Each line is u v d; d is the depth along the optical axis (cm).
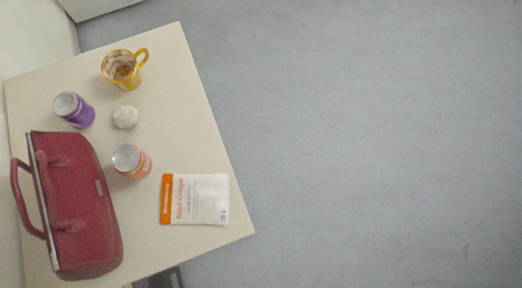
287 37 179.9
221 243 77.2
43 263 77.4
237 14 186.7
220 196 80.1
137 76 88.1
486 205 144.5
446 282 134.7
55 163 68.1
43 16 147.9
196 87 92.1
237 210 79.8
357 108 163.4
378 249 140.1
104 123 89.4
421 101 163.2
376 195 148.1
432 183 148.9
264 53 177.0
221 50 178.8
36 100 92.8
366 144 156.7
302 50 176.6
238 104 167.1
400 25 179.4
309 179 152.1
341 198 148.4
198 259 142.0
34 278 76.3
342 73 170.7
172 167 84.3
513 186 146.9
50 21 154.5
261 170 154.6
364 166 153.1
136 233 78.9
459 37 175.1
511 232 140.3
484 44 172.9
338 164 154.0
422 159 153.0
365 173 151.9
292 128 161.3
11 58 107.5
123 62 92.3
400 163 152.8
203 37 182.3
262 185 152.1
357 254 139.8
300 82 169.9
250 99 167.8
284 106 165.6
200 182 81.3
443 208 144.9
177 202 79.7
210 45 180.2
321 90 167.8
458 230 141.4
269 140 159.7
